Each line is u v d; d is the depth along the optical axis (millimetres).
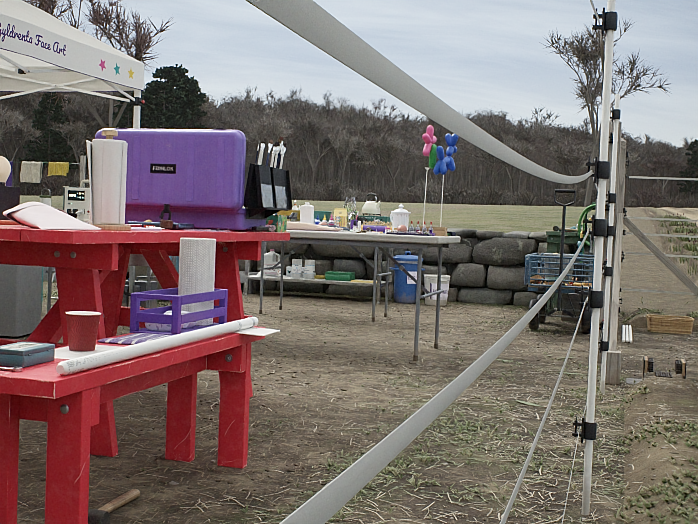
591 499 2799
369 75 354
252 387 4445
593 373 2621
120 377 2218
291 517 292
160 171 4055
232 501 2637
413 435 463
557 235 8969
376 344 6228
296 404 4074
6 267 5782
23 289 5840
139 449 3172
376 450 392
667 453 3082
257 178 3996
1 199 3573
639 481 2921
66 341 3102
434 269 10123
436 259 10113
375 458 391
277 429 3571
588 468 2633
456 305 9624
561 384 4892
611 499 2792
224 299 3094
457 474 3022
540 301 1151
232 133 3959
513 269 9931
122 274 4351
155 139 4059
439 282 6112
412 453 3278
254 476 2903
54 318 3244
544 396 4516
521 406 4235
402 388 4581
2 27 6043
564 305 8373
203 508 2563
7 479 2132
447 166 5812
